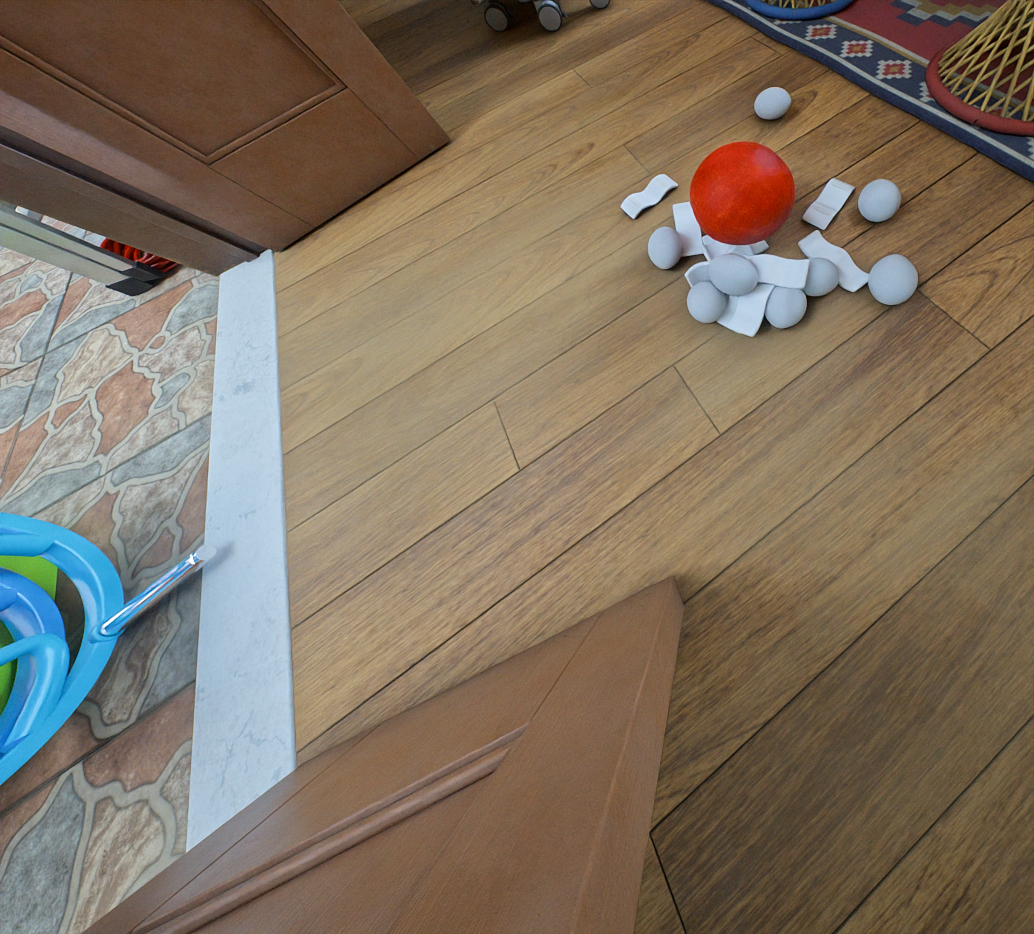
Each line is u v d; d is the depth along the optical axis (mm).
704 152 745
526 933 111
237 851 257
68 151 518
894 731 343
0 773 348
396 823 219
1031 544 391
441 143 865
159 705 435
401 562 469
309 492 529
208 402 627
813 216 611
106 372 692
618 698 216
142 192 616
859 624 381
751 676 374
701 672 381
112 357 709
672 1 1060
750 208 474
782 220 505
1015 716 337
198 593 485
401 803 225
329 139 714
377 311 670
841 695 358
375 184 822
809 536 422
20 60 453
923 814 318
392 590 455
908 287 492
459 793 219
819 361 517
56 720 388
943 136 676
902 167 656
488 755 231
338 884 191
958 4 849
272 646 442
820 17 899
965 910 293
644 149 775
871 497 431
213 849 279
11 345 765
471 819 173
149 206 630
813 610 391
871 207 572
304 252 774
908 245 580
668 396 521
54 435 640
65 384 693
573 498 476
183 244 701
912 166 654
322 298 704
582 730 201
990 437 443
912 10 863
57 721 388
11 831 398
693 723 364
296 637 446
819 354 519
